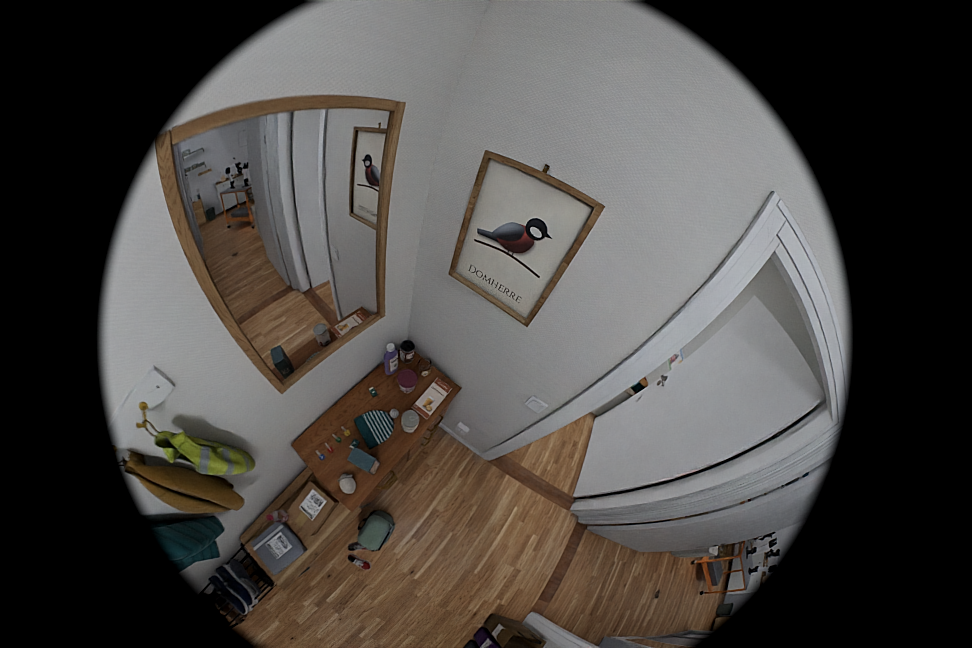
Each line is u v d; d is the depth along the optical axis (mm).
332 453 750
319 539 685
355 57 150
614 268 474
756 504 303
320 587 663
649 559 1204
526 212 514
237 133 110
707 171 209
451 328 961
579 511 1451
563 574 1125
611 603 886
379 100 258
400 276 818
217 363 297
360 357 905
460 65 299
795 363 317
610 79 200
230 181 156
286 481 784
